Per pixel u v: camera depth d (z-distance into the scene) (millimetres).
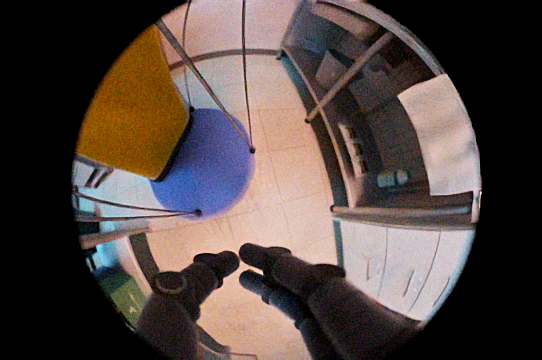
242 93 688
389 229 337
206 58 625
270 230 643
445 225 109
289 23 382
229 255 95
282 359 446
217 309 487
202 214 414
